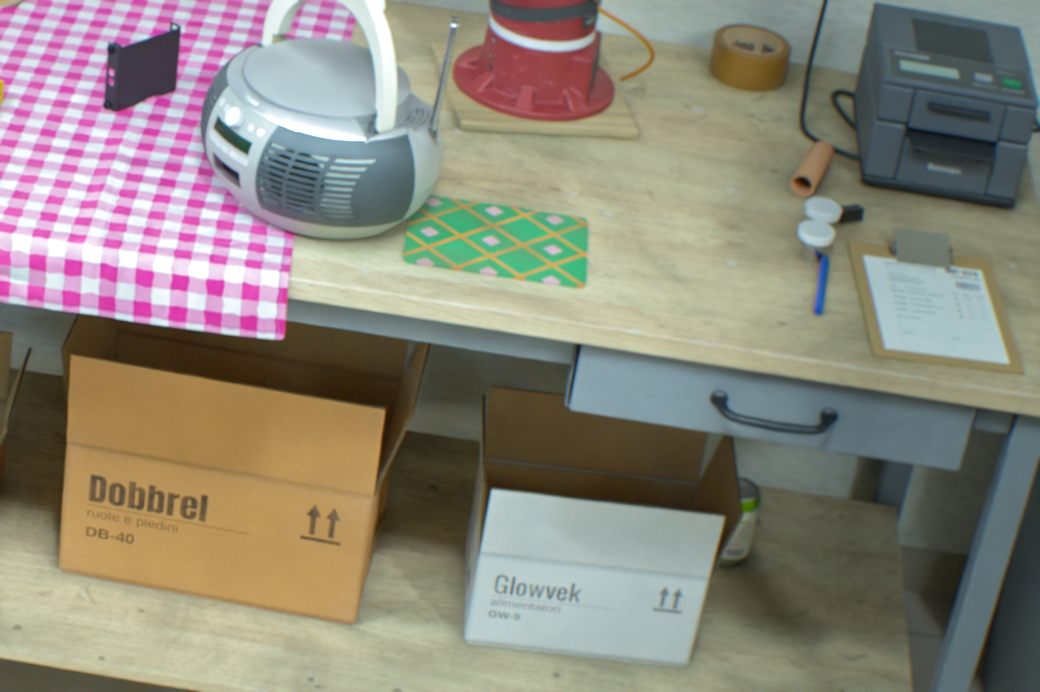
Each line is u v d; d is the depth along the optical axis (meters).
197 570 3.579
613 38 3.643
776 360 2.988
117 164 3.238
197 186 3.211
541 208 3.226
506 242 3.146
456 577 3.677
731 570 3.728
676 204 3.259
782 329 3.030
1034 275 3.179
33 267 3.096
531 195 3.251
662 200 3.265
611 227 3.199
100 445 3.509
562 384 3.979
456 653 3.537
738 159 3.372
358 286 3.044
